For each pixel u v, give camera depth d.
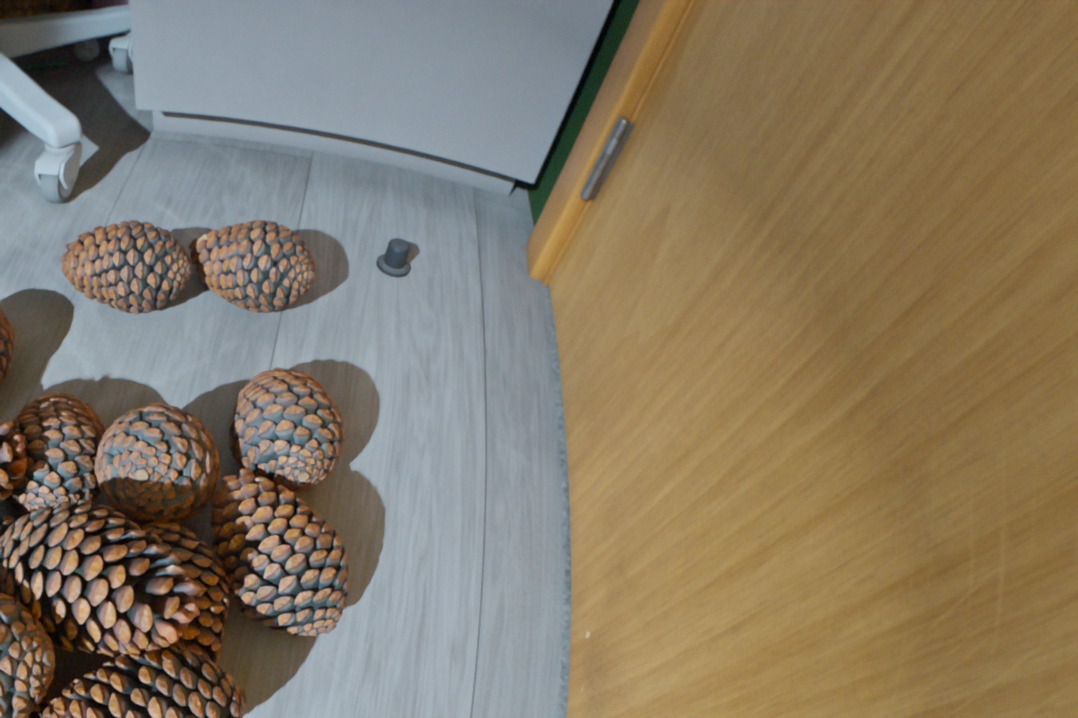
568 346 0.485
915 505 0.149
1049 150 0.069
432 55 0.418
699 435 0.298
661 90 0.297
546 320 0.529
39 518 0.336
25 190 0.596
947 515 0.134
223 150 0.605
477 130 0.479
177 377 0.516
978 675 0.120
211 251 0.490
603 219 0.412
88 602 0.327
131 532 0.337
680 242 0.305
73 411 0.433
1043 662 0.096
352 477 0.487
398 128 0.506
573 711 0.416
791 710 0.213
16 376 0.524
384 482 0.485
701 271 0.286
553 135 0.452
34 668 0.312
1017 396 0.100
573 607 0.441
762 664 0.236
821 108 0.160
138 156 0.605
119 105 0.640
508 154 0.492
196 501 0.416
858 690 0.176
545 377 0.511
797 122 0.179
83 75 0.668
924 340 0.136
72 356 0.527
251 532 0.394
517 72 0.405
